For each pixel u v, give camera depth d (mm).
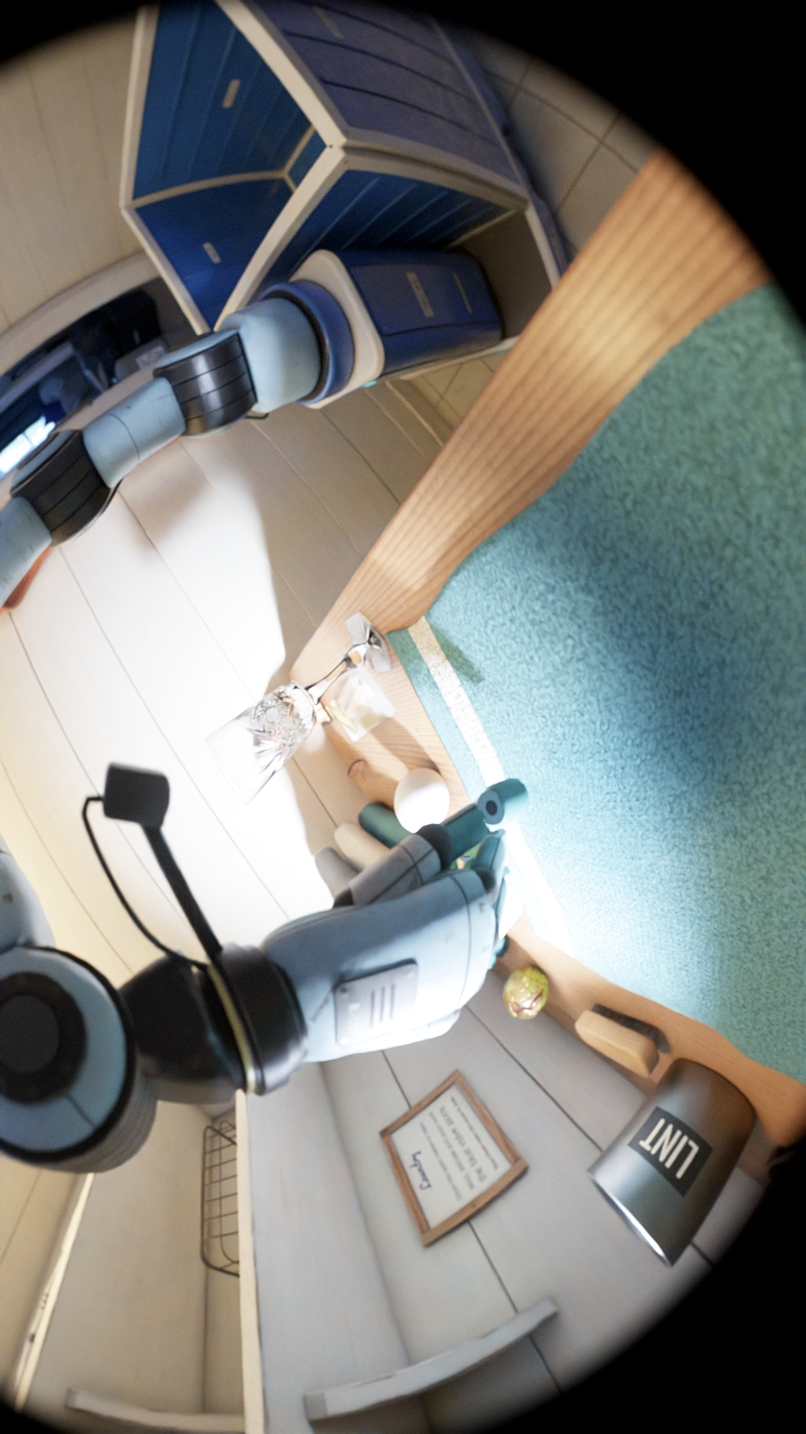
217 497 774
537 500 105
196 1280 222
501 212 174
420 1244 194
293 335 329
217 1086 92
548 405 77
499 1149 255
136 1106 77
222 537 772
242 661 767
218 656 761
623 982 166
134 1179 351
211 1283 226
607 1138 151
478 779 285
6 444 2917
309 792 770
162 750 745
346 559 797
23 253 472
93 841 117
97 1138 60
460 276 302
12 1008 76
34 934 115
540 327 57
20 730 712
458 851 166
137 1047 90
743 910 53
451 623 211
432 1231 199
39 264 558
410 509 189
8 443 2922
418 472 829
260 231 419
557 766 180
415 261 278
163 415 352
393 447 826
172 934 732
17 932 107
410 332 334
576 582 110
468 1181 242
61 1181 508
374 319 312
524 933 350
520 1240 123
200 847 746
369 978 127
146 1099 89
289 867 761
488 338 382
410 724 373
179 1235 296
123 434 328
